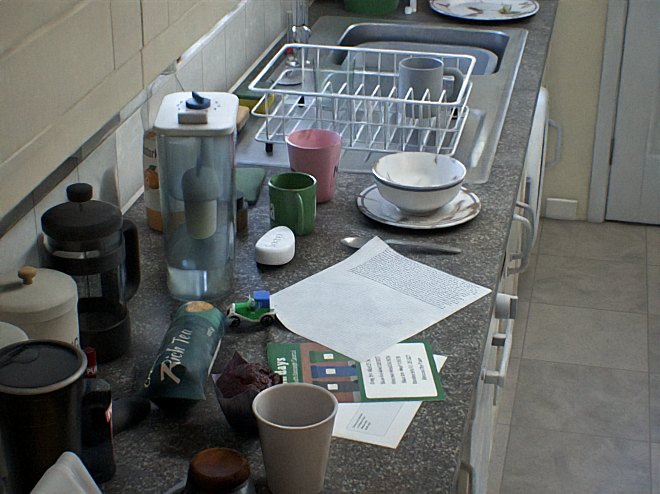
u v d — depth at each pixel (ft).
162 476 4.600
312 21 10.105
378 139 7.764
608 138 13.587
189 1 4.178
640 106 13.418
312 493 4.487
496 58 9.591
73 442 4.228
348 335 5.537
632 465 9.877
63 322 4.864
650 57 13.184
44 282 4.906
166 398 4.899
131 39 3.688
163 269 6.109
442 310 5.757
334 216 6.689
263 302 5.558
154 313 5.710
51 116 3.192
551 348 11.502
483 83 8.702
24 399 4.050
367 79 8.935
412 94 7.666
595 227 13.891
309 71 8.907
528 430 10.302
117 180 6.599
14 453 4.182
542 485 9.631
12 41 2.996
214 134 5.524
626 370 11.166
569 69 13.403
